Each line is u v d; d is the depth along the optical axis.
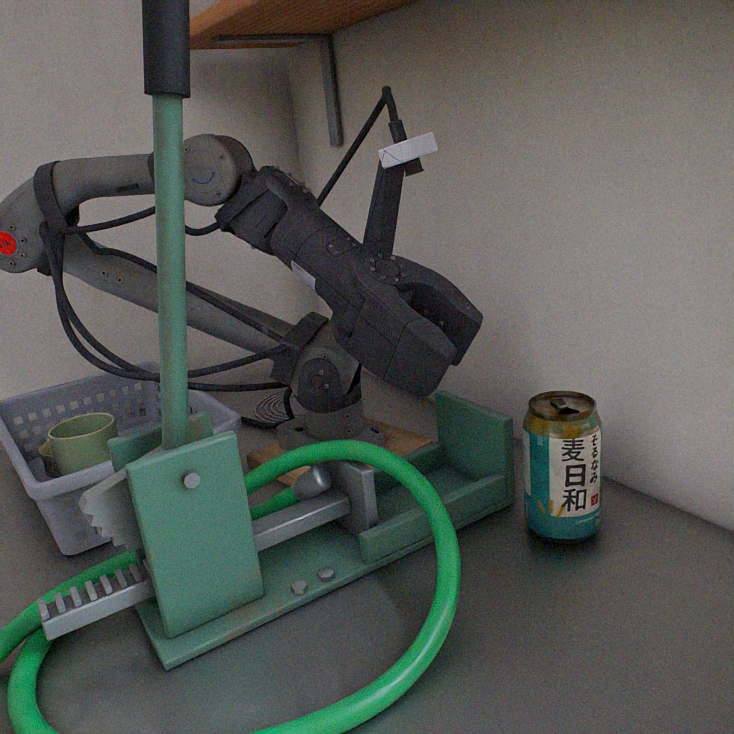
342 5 0.707
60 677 0.485
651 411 0.614
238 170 0.649
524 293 0.712
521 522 0.614
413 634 0.491
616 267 0.605
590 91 0.580
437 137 0.765
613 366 0.637
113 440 0.498
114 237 0.932
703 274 0.537
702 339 0.552
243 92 0.983
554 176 0.637
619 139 0.569
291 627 0.511
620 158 0.573
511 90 0.655
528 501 0.581
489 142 0.698
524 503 0.595
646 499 0.629
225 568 0.510
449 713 0.422
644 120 0.545
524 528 0.604
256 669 0.474
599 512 0.572
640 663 0.444
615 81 0.558
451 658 0.465
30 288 0.890
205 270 1.013
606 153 0.583
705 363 0.555
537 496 0.567
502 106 0.670
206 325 0.710
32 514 0.720
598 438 0.545
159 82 0.425
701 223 0.527
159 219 0.452
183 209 0.457
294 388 0.691
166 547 0.479
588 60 0.574
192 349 1.030
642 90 0.540
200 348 1.037
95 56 0.869
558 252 0.658
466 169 0.738
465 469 0.684
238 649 0.494
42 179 0.670
